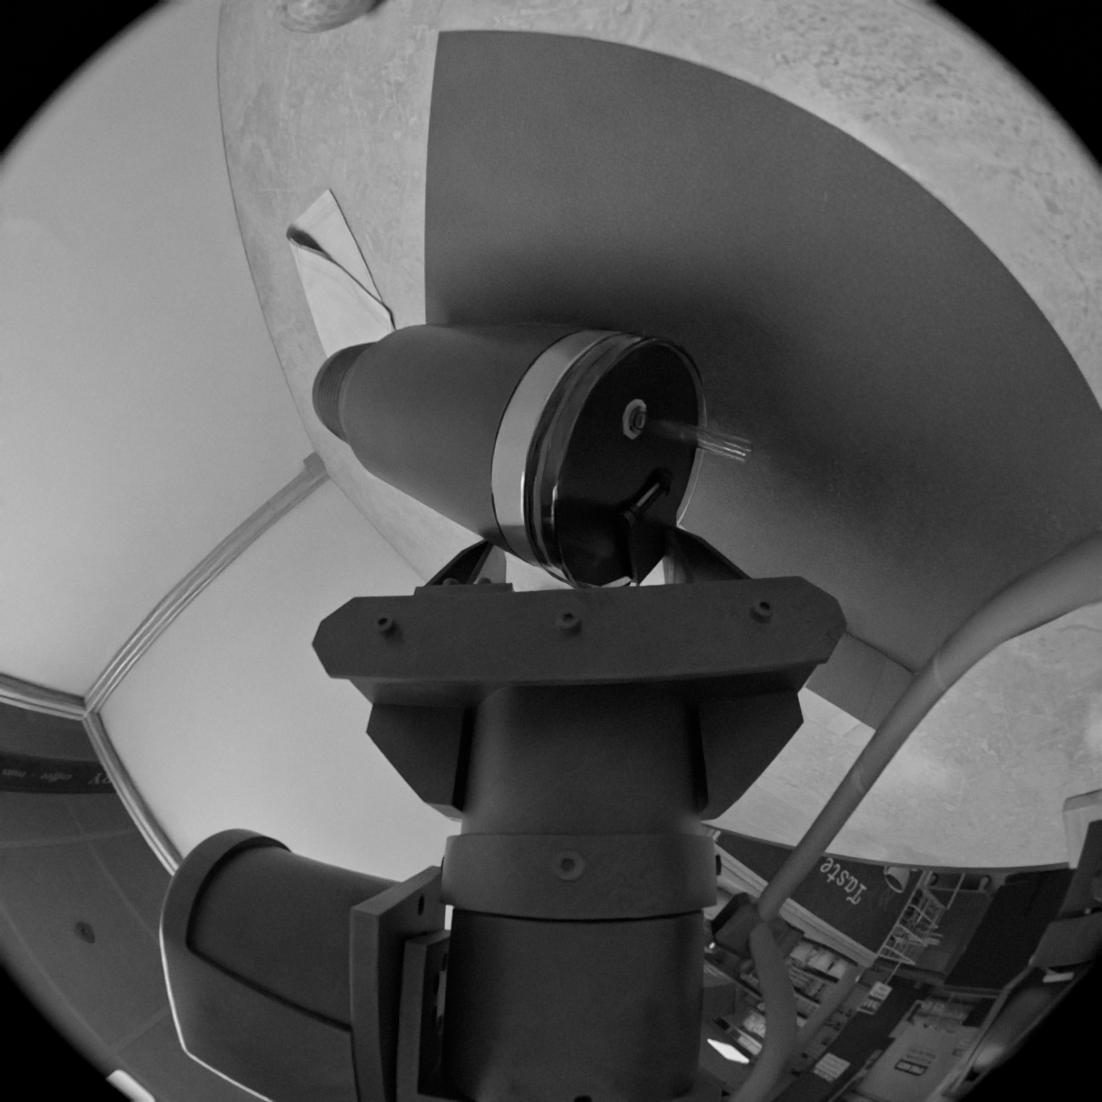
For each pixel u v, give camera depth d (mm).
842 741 267
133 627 702
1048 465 73
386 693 106
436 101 128
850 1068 758
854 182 71
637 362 106
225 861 62
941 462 112
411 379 135
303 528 933
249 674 790
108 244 224
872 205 73
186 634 781
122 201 194
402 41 98
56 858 404
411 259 244
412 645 85
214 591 833
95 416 379
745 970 900
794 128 69
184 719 712
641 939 56
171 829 601
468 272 217
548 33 76
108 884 556
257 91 159
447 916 684
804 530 185
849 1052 926
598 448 108
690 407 135
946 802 203
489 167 151
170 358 451
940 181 50
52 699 485
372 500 797
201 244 357
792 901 991
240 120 203
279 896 59
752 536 213
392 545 948
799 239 100
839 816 53
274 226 327
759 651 74
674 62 70
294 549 911
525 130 125
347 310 344
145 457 521
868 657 188
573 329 116
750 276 124
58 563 427
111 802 881
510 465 107
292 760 747
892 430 122
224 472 723
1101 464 50
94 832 673
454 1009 52
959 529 119
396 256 251
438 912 89
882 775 250
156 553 670
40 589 399
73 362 289
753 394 159
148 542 633
